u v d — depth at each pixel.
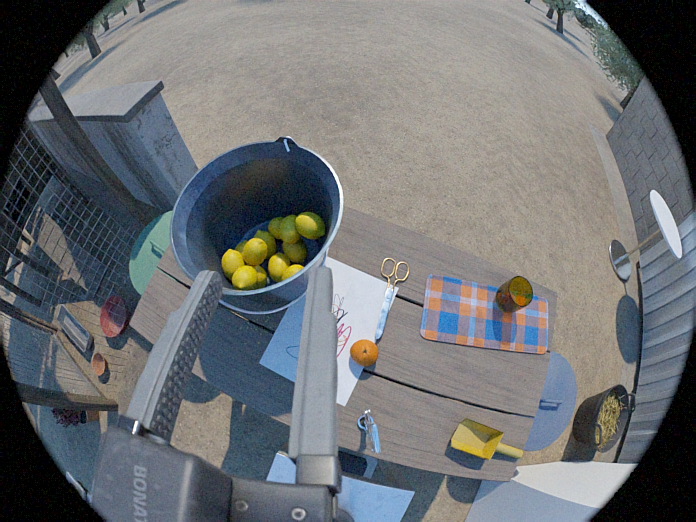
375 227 0.723
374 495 0.543
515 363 0.588
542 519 0.482
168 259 0.673
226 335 0.603
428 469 0.491
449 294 0.653
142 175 1.238
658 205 1.011
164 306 0.621
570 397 0.791
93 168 0.715
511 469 0.473
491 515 0.790
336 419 0.088
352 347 0.570
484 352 0.601
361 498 0.539
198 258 0.497
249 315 0.625
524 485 0.730
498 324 0.624
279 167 0.572
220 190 0.560
